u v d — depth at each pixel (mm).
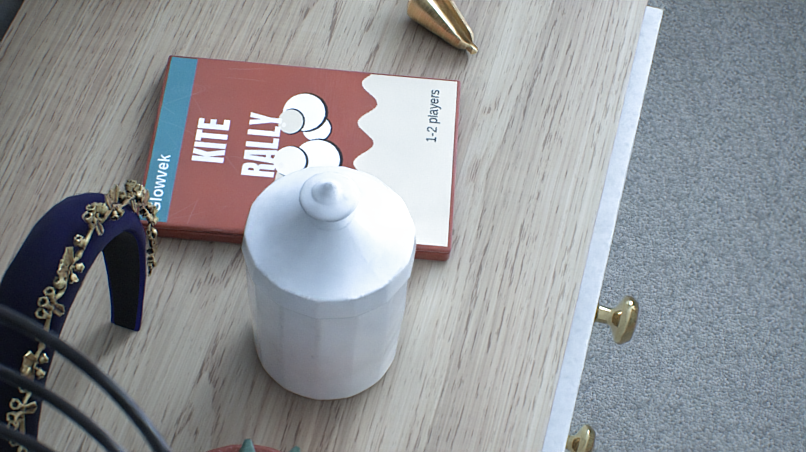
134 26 1019
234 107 965
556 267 925
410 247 796
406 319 898
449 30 1013
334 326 794
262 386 866
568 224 944
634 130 1026
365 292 777
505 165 968
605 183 999
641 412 1441
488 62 1018
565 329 900
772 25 1742
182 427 848
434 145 957
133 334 881
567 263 927
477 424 860
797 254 1558
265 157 944
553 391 875
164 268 909
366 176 823
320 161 944
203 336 883
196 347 879
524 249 931
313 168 823
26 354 710
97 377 391
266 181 933
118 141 962
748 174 1614
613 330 1038
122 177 946
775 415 1447
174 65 983
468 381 876
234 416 854
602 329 1492
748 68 1702
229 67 985
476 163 968
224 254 917
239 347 880
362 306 781
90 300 893
